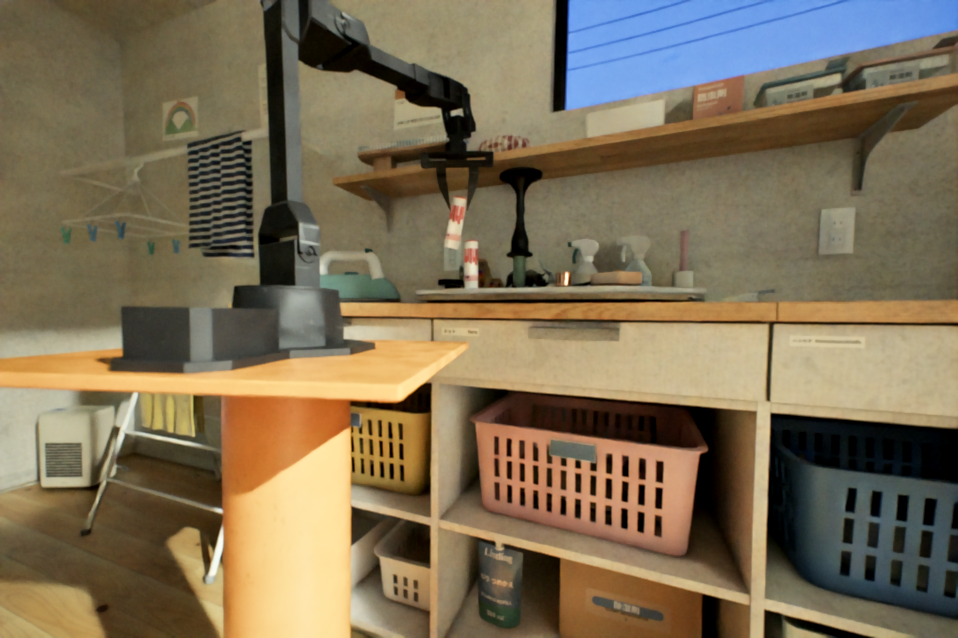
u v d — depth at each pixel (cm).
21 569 122.7
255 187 179.9
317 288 47.0
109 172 209.4
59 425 173.3
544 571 113.9
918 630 58.2
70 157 195.2
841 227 100.9
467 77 138.8
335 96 160.9
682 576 68.6
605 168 119.6
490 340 77.9
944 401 53.6
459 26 139.3
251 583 44.2
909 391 54.9
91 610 106.1
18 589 114.1
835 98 85.2
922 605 61.5
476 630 92.7
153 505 162.2
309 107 166.3
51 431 173.2
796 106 87.6
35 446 185.7
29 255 182.6
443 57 142.1
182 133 197.2
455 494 94.6
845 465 89.7
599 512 78.7
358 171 157.9
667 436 102.7
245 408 43.5
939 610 60.9
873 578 63.6
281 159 48.3
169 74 199.2
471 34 137.7
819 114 88.5
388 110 151.6
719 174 111.1
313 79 164.9
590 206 124.4
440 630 88.4
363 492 98.7
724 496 80.8
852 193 100.3
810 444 92.1
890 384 55.6
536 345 74.3
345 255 105.7
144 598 110.3
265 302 44.2
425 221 147.1
